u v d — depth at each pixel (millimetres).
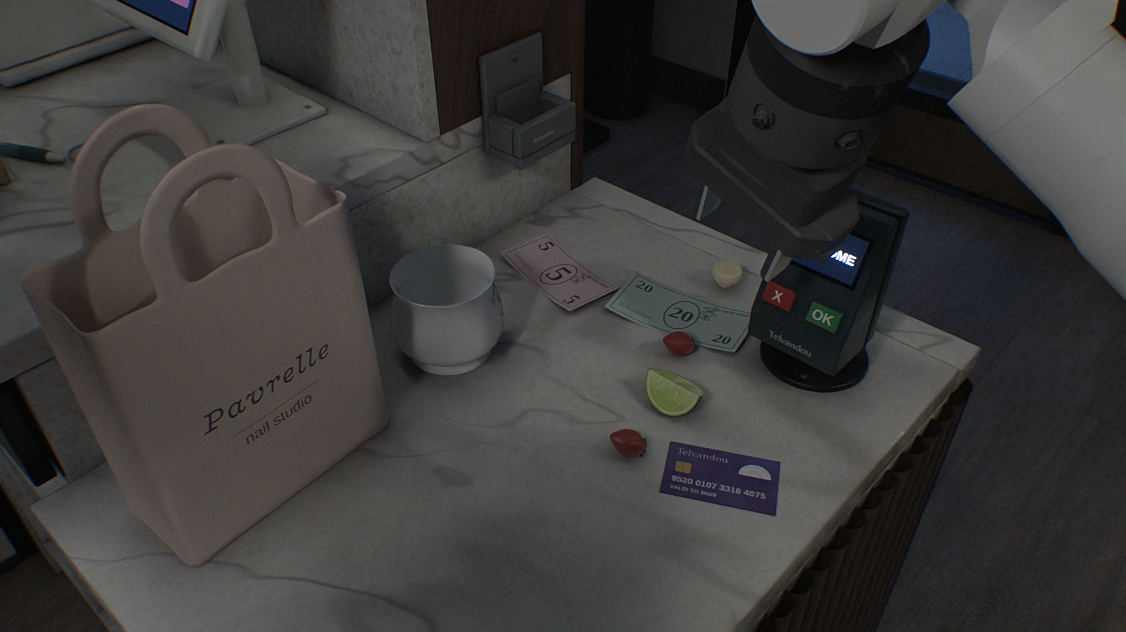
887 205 677
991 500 1613
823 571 662
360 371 680
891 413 737
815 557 680
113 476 702
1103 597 1459
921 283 2103
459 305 725
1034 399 1805
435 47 779
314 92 905
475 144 869
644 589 614
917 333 813
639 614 599
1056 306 2028
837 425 728
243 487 636
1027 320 1993
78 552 648
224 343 568
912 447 771
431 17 761
